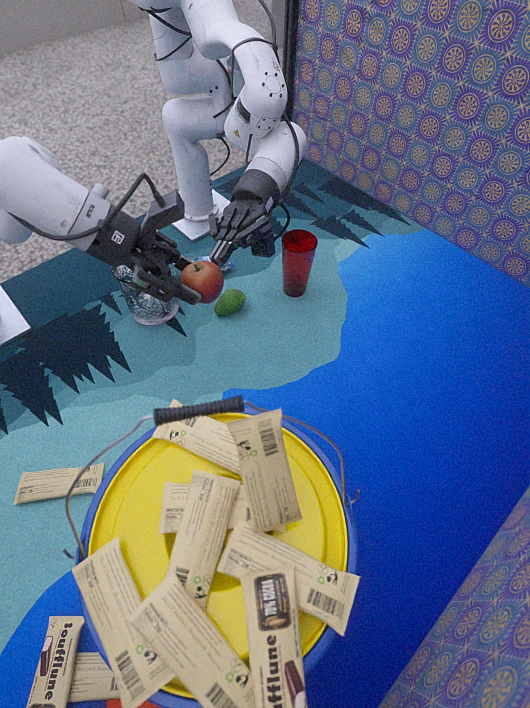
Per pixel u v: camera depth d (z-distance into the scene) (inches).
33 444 31.07
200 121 37.55
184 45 32.69
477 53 33.48
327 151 51.67
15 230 20.22
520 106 33.32
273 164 25.47
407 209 47.50
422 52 36.60
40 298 39.76
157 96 130.39
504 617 18.58
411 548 27.26
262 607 16.43
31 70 140.32
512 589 19.97
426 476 30.13
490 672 16.26
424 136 40.92
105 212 19.30
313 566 17.69
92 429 31.87
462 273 42.77
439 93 37.50
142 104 127.02
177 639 15.76
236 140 27.04
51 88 132.49
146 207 96.54
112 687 22.28
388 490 29.48
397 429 32.29
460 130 37.96
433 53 35.96
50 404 33.07
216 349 36.54
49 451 30.77
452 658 19.69
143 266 20.72
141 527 19.15
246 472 16.79
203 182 43.01
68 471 29.33
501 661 16.21
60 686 21.80
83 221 18.72
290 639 16.10
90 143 113.00
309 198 50.06
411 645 24.19
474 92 35.28
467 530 27.98
